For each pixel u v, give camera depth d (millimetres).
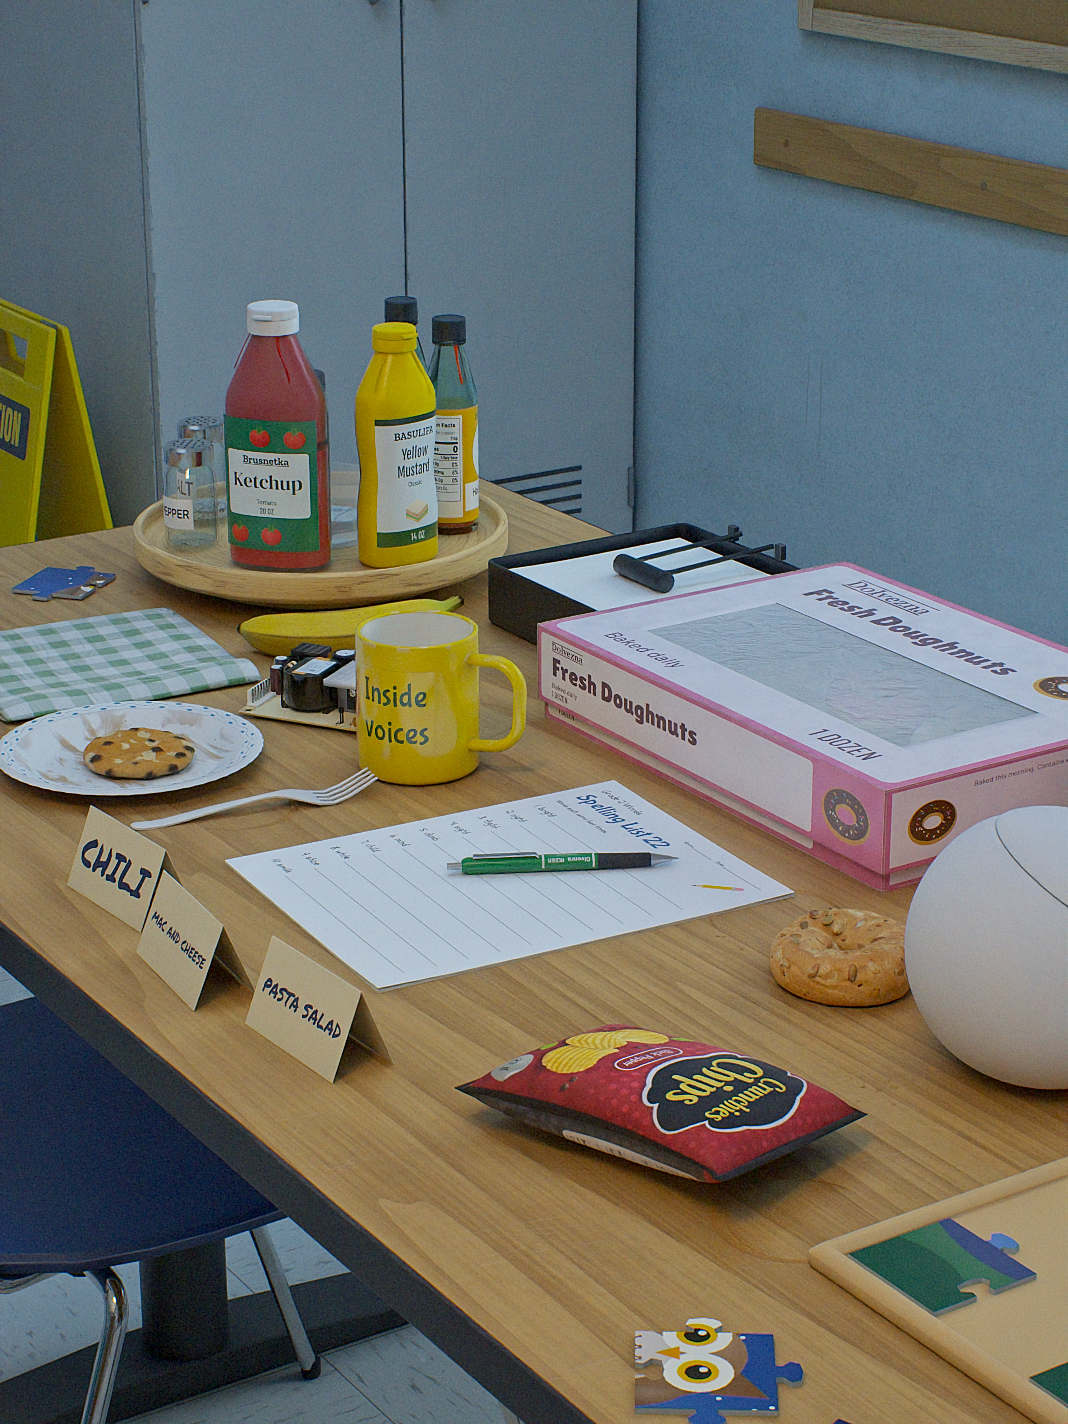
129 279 4077
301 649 2133
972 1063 1545
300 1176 1475
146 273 4033
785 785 1861
